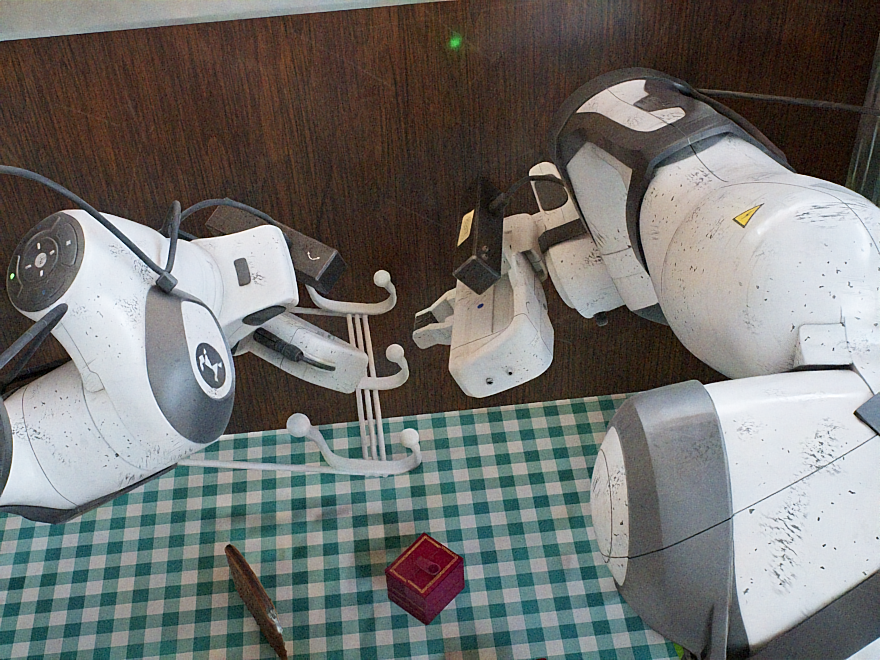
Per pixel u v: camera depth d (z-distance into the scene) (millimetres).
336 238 1314
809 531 459
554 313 1422
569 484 1422
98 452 783
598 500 499
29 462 793
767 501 461
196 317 806
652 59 1202
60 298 760
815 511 458
